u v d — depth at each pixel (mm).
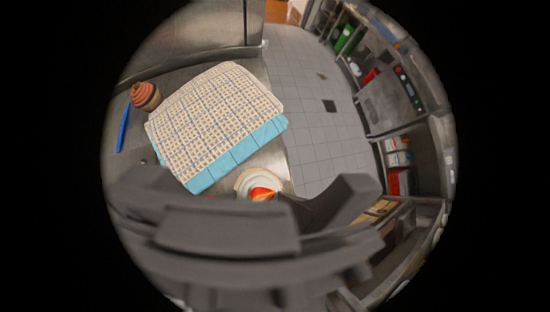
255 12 136
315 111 1294
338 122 1339
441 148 513
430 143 893
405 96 740
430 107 534
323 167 1185
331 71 1527
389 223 600
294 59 1414
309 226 60
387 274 419
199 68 200
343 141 1302
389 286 200
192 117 161
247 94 187
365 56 1495
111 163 107
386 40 681
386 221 621
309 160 1166
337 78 1520
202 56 200
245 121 178
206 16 115
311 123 1250
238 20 144
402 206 694
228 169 171
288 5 1997
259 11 136
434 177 859
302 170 1133
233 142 171
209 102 171
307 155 1171
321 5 1160
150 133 142
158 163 154
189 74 193
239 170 184
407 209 677
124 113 136
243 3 112
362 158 1328
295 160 1136
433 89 456
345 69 1637
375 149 1417
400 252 529
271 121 195
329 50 1679
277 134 200
